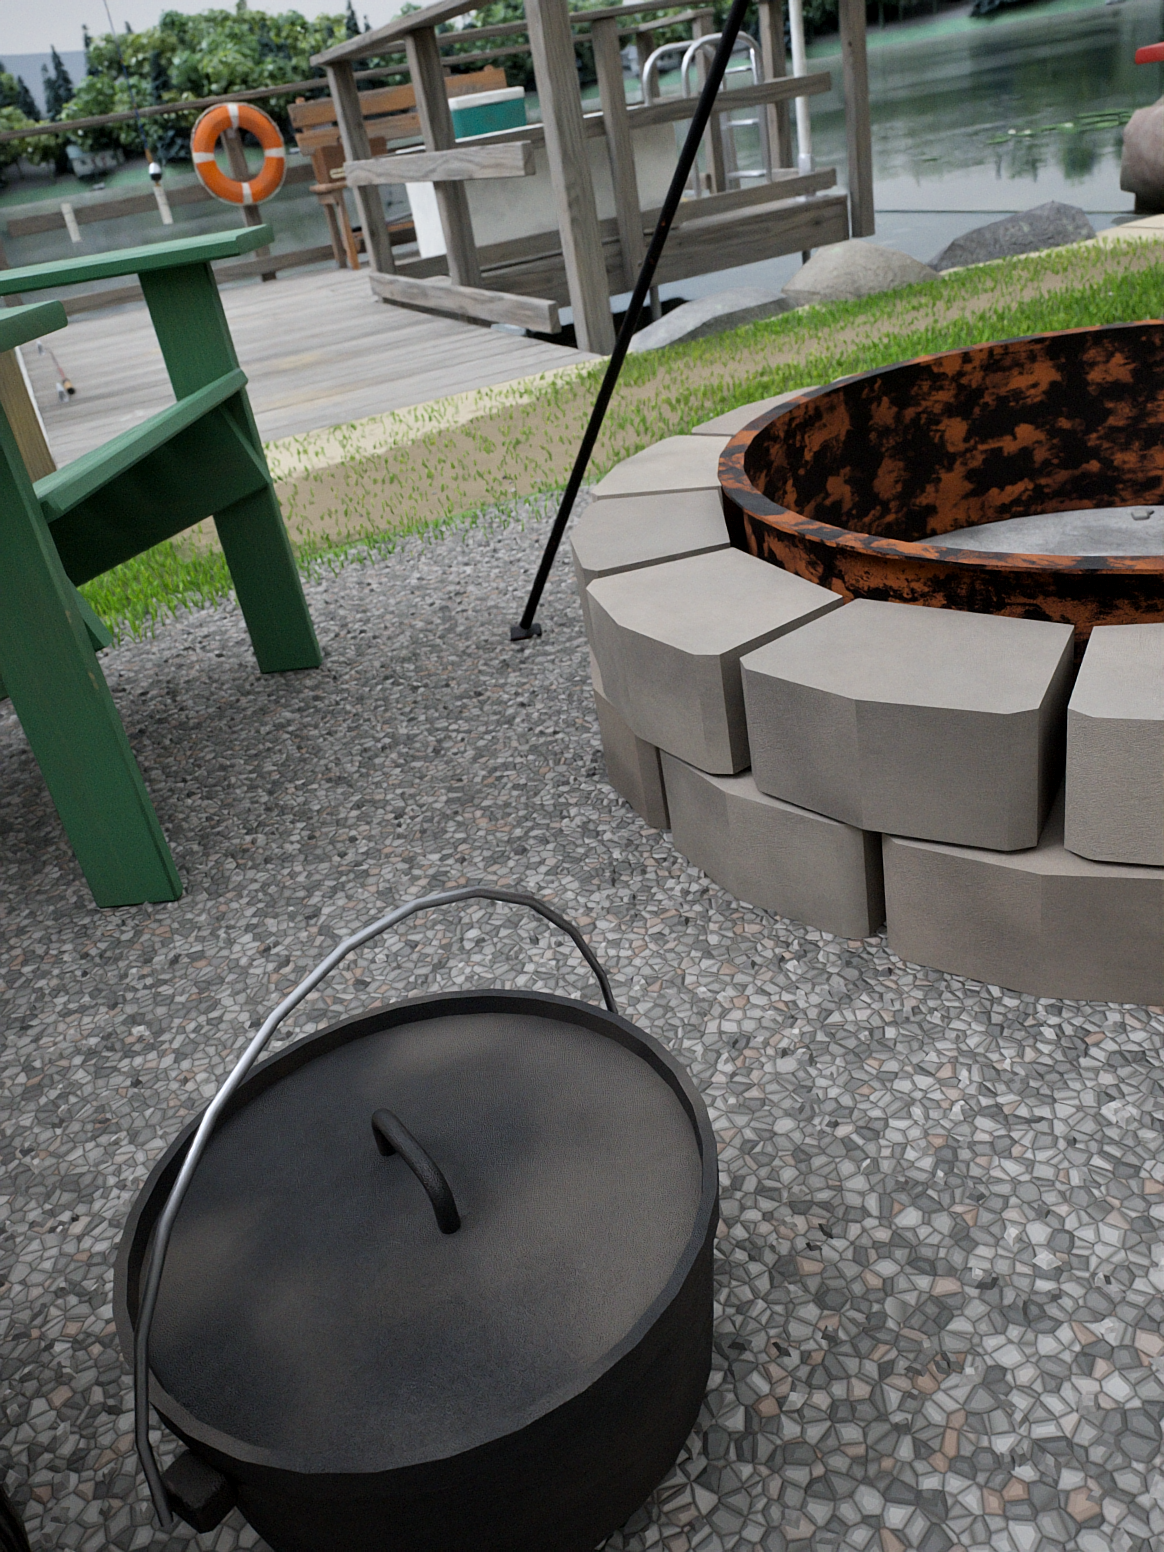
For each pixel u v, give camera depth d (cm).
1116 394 167.6
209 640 197.4
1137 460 170.9
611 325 364.4
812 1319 74.2
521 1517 56.0
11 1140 100.0
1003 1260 75.7
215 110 684.9
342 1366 57.0
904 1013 95.9
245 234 151.6
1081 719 85.2
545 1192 63.8
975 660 94.8
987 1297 73.7
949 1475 65.0
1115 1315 71.3
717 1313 75.6
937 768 91.6
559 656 168.9
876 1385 70.0
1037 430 171.5
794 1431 68.4
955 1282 74.9
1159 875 87.6
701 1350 63.5
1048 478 174.5
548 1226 61.8
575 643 172.0
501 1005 78.0
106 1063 106.8
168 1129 98.2
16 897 134.7
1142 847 87.5
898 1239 78.2
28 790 158.5
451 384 355.4
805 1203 81.8
